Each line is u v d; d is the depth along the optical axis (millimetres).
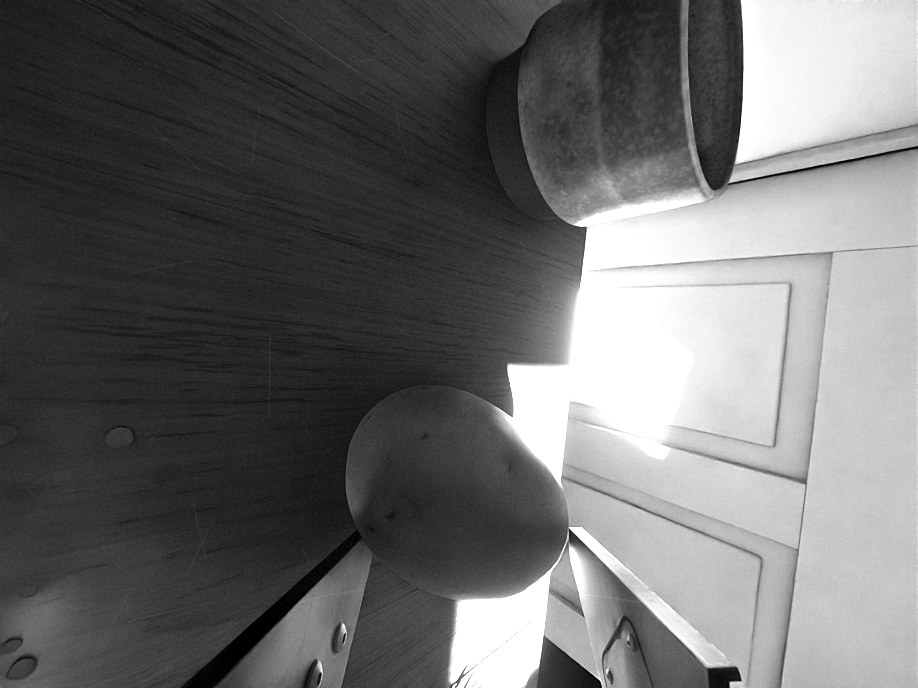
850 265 409
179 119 84
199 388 92
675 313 552
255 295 99
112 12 75
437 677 162
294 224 104
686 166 113
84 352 77
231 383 96
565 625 713
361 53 114
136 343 82
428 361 144
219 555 98
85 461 78
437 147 138
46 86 70
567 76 118
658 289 568
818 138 383
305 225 106
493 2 153
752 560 491
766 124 370
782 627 474
